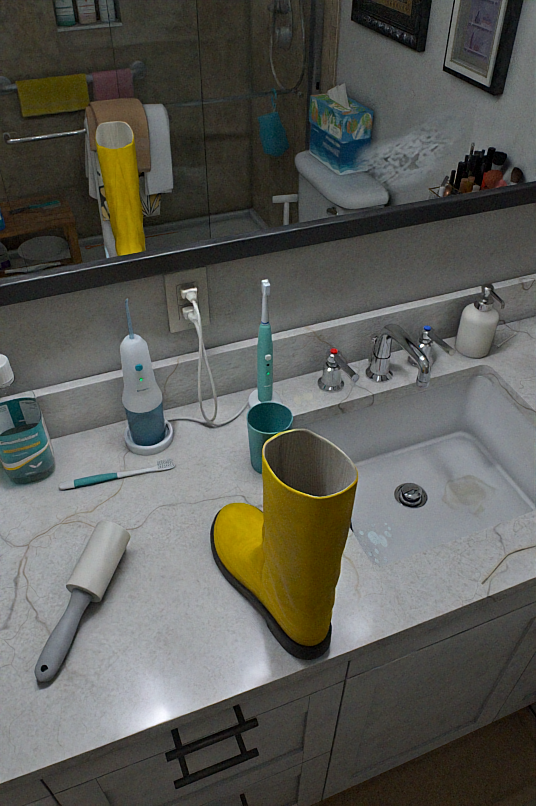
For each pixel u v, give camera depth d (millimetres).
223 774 1103
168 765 967
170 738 906
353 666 985
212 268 1054
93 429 1146
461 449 1355
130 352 979
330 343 1231
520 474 1264
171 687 806
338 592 908
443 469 1313
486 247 1254
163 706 789
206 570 933
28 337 1008
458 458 1336
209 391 1194
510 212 1219
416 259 1207
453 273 1266
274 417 1064
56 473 1069
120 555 907
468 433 1384
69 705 788
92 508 1016
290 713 1014
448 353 1183
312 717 1061
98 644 848
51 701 792
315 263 1125
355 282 1187
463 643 1105
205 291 1071
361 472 1307
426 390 1280
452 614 896
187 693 801
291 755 1151
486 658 1232
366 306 1235
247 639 855
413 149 1032
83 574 864
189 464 1086
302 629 784
